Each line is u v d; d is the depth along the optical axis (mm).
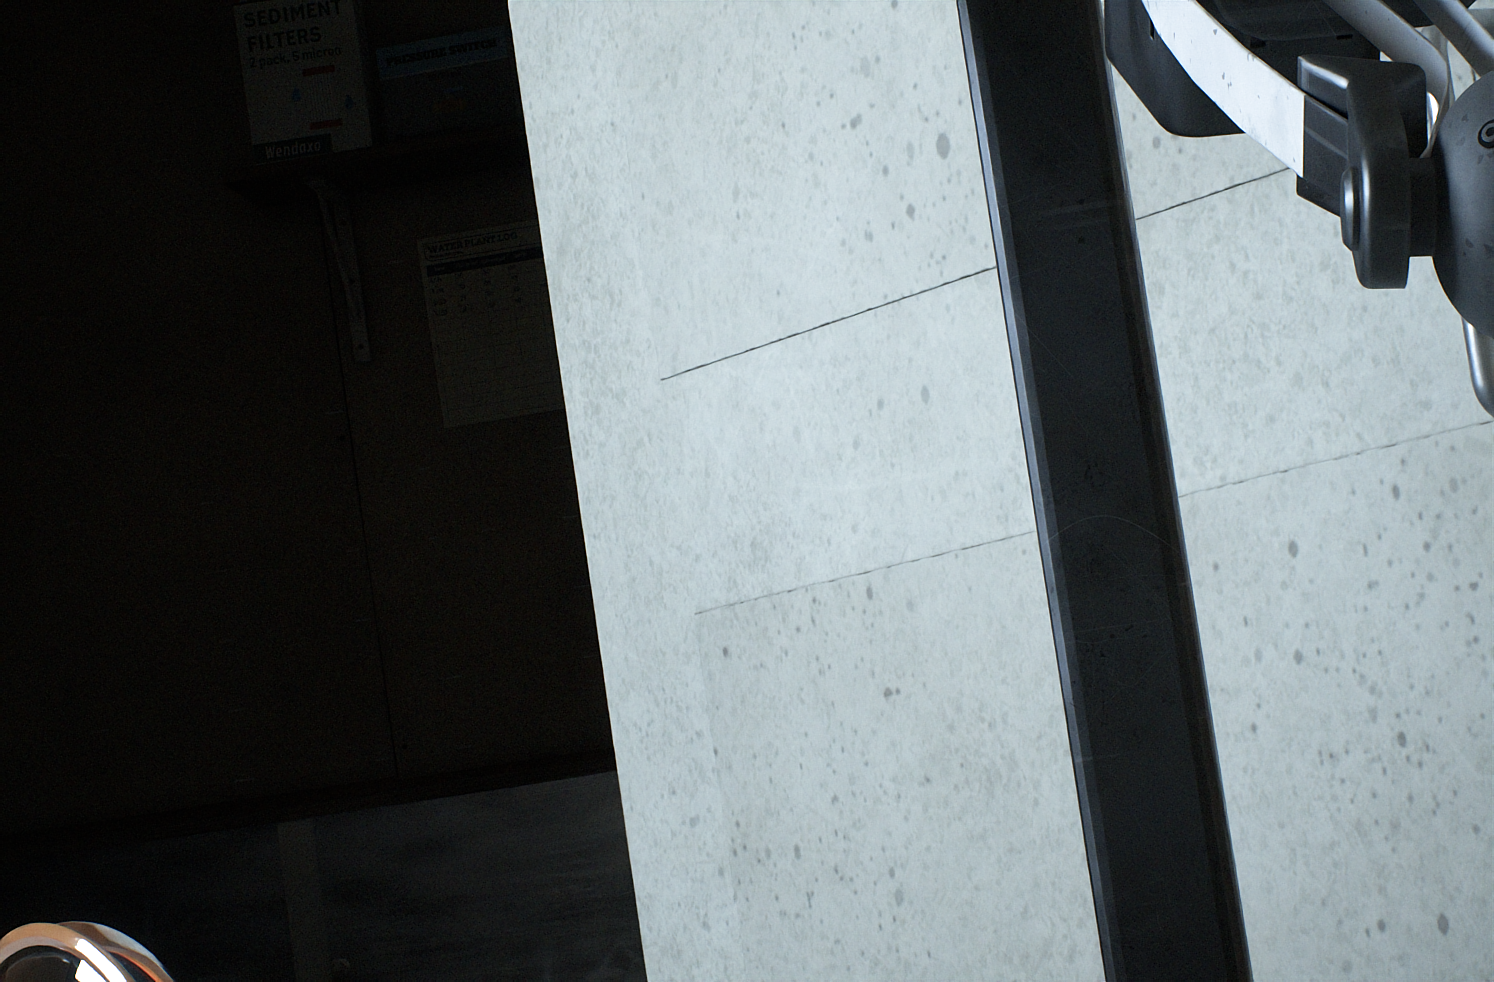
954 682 2095
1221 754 1920
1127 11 771
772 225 2204
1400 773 1816
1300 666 1868
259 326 6100
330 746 6043
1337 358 1833
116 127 6145
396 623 6046
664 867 2349
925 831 2126
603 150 2346
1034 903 2051
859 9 2121
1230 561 1904
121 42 6154
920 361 2101
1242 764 1907
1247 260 1880
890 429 2128
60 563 6106
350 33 5923
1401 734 1814
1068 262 1117
